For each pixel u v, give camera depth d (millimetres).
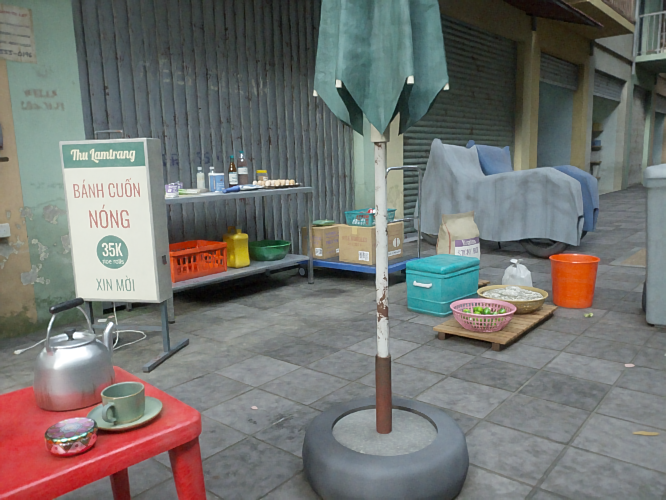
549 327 3066
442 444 1554
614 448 1791
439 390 2277
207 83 4216
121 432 1073
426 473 1446
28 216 3185
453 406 2126
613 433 1887
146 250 2608
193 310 3642
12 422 1129
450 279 3301
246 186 3865
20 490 893
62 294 3376
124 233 2617
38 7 3130
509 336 2752
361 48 1376
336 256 4555
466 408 2106
